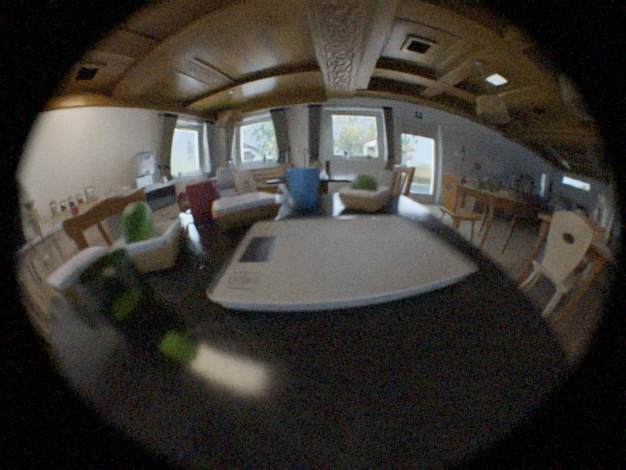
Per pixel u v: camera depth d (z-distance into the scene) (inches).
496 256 45.54
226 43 22.98
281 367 2.66
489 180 95.21
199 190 12.21
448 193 51.53
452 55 21.83
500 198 34.46
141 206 5.67
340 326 3.93
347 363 2.76
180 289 4.90
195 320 3.67
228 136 116.83
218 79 51.66
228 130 113.75
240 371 2.38
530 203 78.86
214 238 9.55
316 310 4.56
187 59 21.71
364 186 13.46
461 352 2.14
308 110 102.61
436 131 102.23
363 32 20.44
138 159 42.60
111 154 31.34
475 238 64.12
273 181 42.37
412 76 52.95
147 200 64.10
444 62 30.67
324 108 105.05
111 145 29.14
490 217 40.47
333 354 3.05
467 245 7.37
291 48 36.62
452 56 22.53
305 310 4.41
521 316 1.99
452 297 4.17
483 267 5.22
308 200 14.44
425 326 3.40
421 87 68.67
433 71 43.98
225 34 15.54
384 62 49.30
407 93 79.37
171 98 51.88
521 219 92.62
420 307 4.15
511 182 93.60
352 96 93.22
